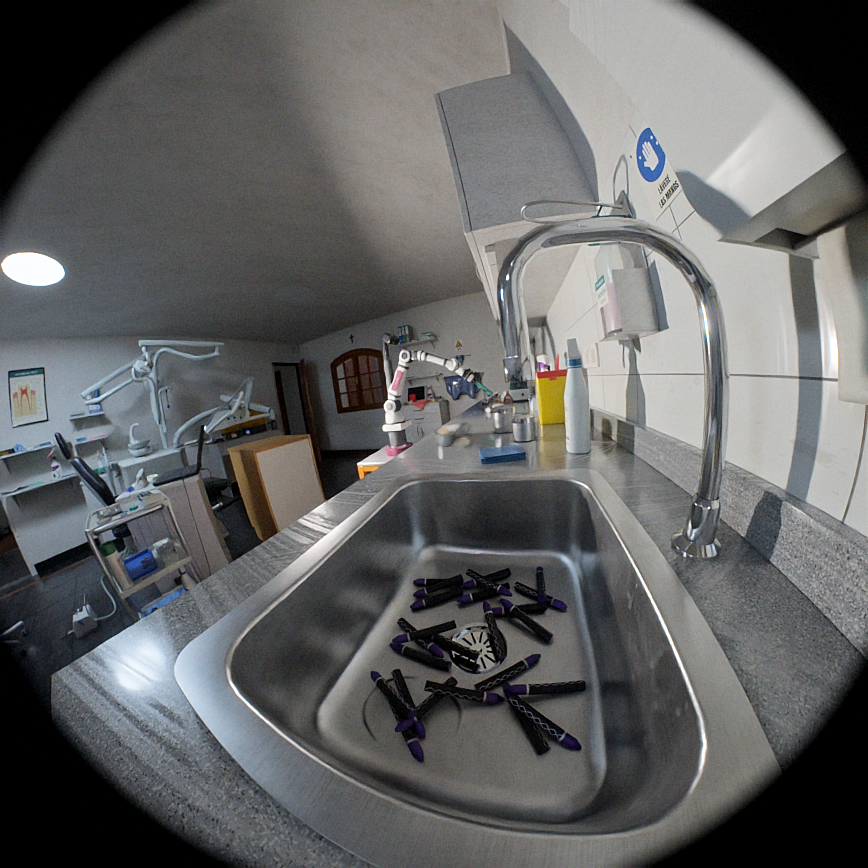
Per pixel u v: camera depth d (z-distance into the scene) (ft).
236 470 5.216
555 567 1.178
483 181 1.431
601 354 1.849
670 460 0.879
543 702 0.501
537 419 2.965
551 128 1.124
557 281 2.608
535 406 3.791
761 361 0.370
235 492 9.297
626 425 1.379
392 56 1.079
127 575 1.355
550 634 0.755
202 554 3.137
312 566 0.717
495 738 0.407
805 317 0.186
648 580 0.440
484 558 1.365
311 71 1.033
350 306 10.124
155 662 0.212
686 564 0.432
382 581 1.064
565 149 1.154
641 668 0.322
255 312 8.098
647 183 0.611
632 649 0.395
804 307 0.182
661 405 1.026
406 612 1.034
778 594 0.183
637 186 0.696
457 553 1.443
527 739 0.382
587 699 0.453
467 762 0.336
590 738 0.316
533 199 1.355
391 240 5.755
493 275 2.228
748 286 0.351
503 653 0.719
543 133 1.162
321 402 14.817
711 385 0.412
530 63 0.826
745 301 0.381
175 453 5.725
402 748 0.392
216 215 2.888
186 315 6.082
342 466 12.221
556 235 0.466
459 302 10.961
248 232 3.811
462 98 1.238
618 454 1.343
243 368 10.835
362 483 1.525
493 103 1.182
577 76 0.538
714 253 0.444
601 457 1.356
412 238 5.814
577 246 1.755
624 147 0.617
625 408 1.497
